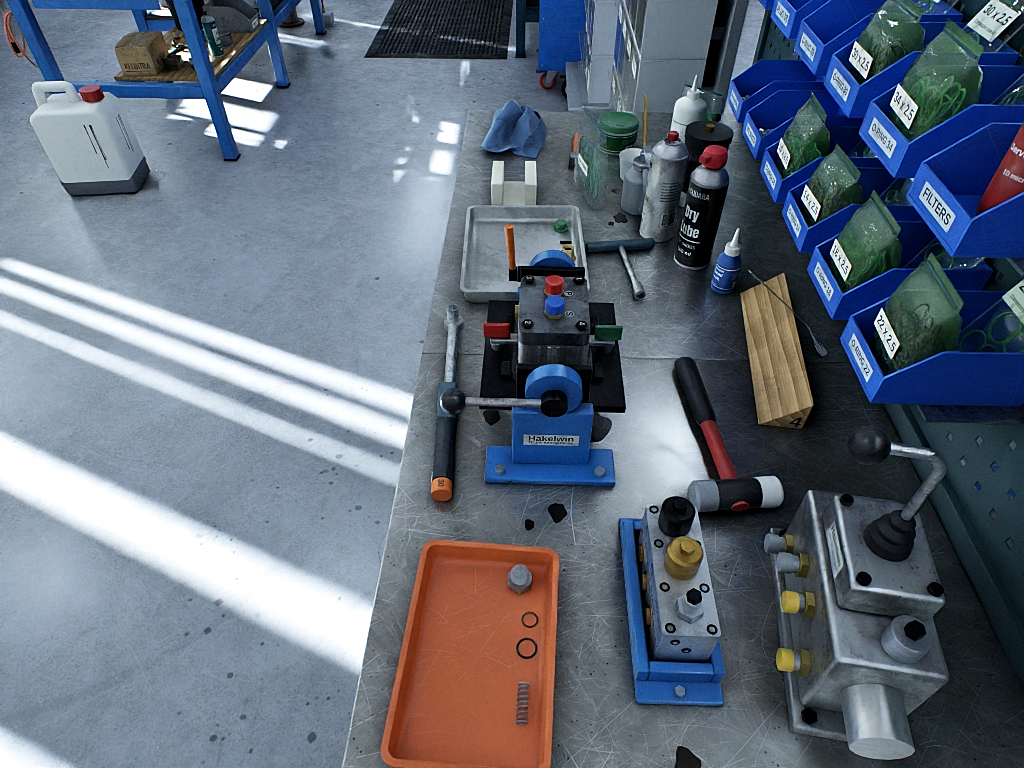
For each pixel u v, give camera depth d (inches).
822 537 26.15
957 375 26.49
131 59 123.32
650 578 27.58
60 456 80.22
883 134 27.25
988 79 27.53
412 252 111.08
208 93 124.26
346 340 95.32
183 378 89.75
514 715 25.94
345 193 124.81
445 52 176.70
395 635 28.35
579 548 31.35
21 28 117.11
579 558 30.98
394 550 31.25
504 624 28.54
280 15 155.48
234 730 58.57
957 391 27.12
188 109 151.37
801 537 27.83
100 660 62.88
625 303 44.51
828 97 44.10
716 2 61.27
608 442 35.95
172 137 141.25
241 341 95.10
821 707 25.41
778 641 28.21
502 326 34.25
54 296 102.37
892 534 23.24
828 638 23.67
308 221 117.83
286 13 159.16
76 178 121.02
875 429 20.62
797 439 36.14
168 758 56.98
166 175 129.52
